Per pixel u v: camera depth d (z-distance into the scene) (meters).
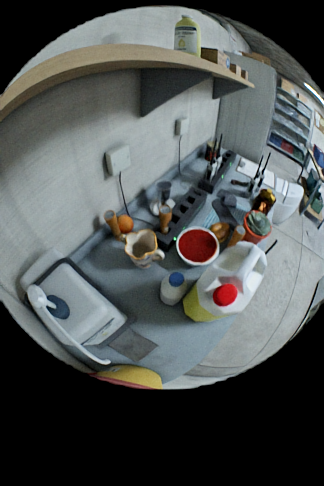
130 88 0.432
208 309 0.271
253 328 0.902
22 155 0.250
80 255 0.558
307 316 0.480
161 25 0.288
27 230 0.329
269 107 0.854
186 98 0.716
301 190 1.435
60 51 0.145
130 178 0.663
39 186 0.333
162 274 0.559
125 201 0.702
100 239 0.633
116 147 0.507
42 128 0.270
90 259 0.579
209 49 0.257
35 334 0.124
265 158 3.153
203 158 1.131
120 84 0.393
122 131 0.508
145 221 0.718
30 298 0.133
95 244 0.616
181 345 0.350
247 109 0.992
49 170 0.345
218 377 0.332
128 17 0.161
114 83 0.374
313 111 1.860
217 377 0.343
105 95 0.377
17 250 0.296
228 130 1.209
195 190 0.776
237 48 0.917
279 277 1.283
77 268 0.348
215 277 0.298
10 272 0.255
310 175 2.132
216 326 0.399
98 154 0.472
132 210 0.748
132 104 0.479
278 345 0.425
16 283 0.277
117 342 0.340
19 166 0.253
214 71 0.257
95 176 0.502
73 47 0.170
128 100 0.456
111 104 0.413
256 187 0.820
